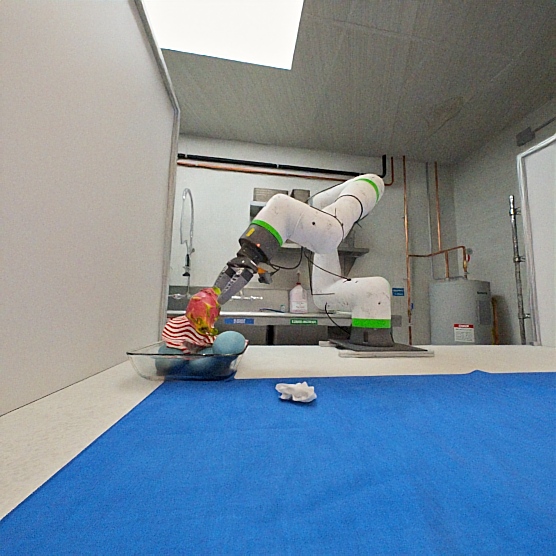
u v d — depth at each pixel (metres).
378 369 0.572
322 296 0.923
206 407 0.333
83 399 0.354
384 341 0.767
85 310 0.448
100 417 0.298
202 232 2.174
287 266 2.261
